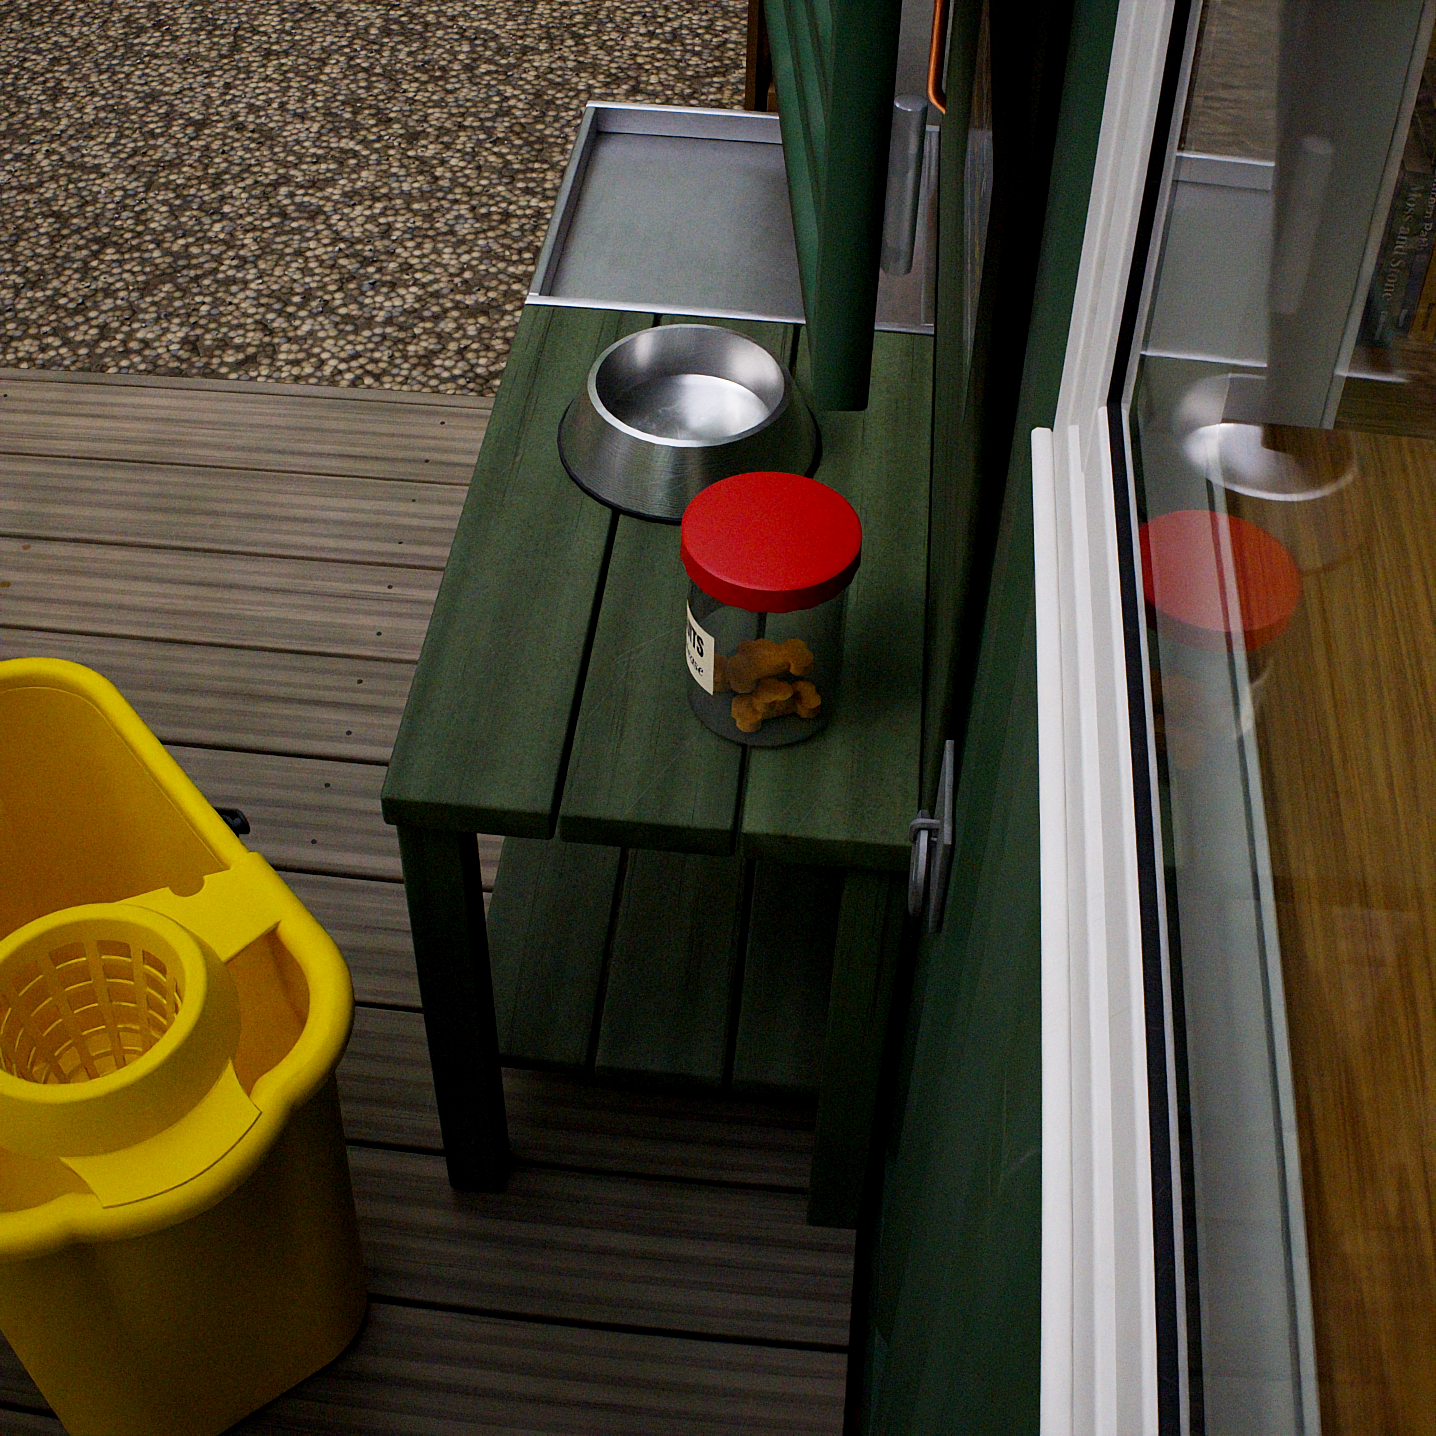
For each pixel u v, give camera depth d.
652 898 1.710
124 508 2.260
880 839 1.289
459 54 3.051
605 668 1.389
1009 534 0.933
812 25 0.960
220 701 2.050
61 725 1.507
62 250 2.643
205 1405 1.426
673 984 1.647
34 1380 1.371
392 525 2.251
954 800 1.264
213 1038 1.214
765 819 1.297
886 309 1.758
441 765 1.321
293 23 3.124
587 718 1.355
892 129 0.796
